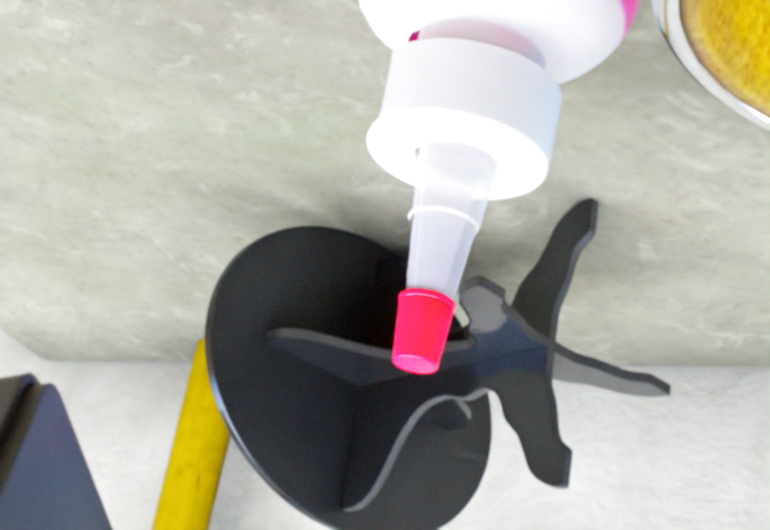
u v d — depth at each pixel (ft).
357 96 1.636
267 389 1.768
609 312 1.970
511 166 0.906
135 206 1.962
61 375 2.523
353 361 1.795
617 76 1.512
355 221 1.885
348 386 1.849
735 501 1.994
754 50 0.816
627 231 1.778
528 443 1.659
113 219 2.007
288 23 1.541
